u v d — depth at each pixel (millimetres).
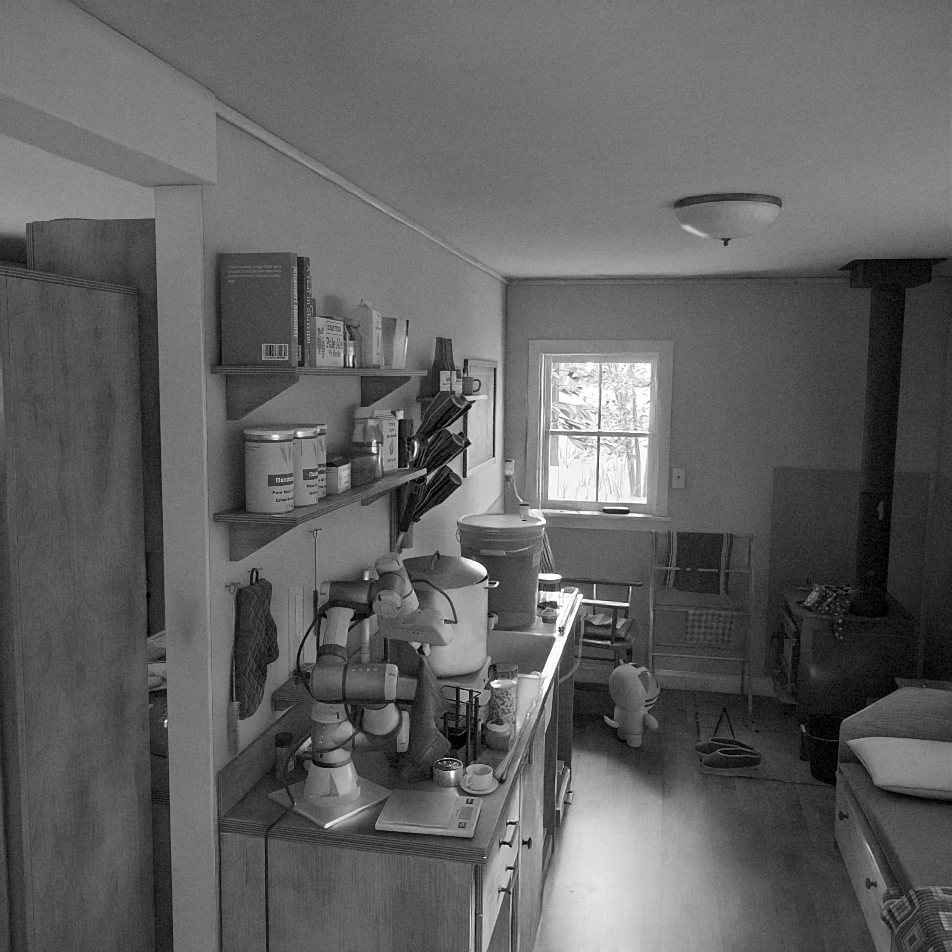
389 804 1986
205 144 1763
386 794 2068
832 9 1354
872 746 3273
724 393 5099
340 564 2681
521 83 1716
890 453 4350
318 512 1982
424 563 2695
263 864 1960
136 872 1925
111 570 1799
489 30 1454
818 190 2656
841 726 3479
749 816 3784
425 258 3496
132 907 1914
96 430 1736
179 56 1593
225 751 2000
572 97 1799
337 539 2649
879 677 4227
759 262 4326
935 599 4800
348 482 2323
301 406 2351
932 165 2329
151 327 1883
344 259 2625
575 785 4050
